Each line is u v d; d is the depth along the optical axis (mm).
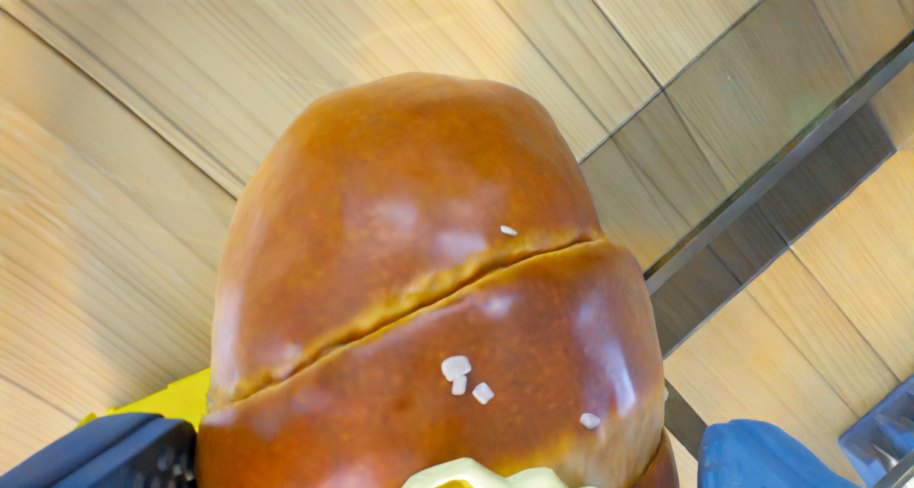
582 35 283
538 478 78
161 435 81
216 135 253
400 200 82
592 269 91
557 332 84
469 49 272
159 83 243
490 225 85
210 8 242
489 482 75
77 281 251
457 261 82
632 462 94
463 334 79
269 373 79
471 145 88
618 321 93
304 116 92
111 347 260
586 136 294
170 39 241
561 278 87
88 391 262
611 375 90
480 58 274
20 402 256
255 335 80
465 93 94
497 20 272
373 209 81
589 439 86
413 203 82
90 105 239
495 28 273
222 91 250
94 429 79
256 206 86
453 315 79
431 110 89
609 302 93
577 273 89
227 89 250
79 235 248
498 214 86
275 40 251
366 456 75
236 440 79
